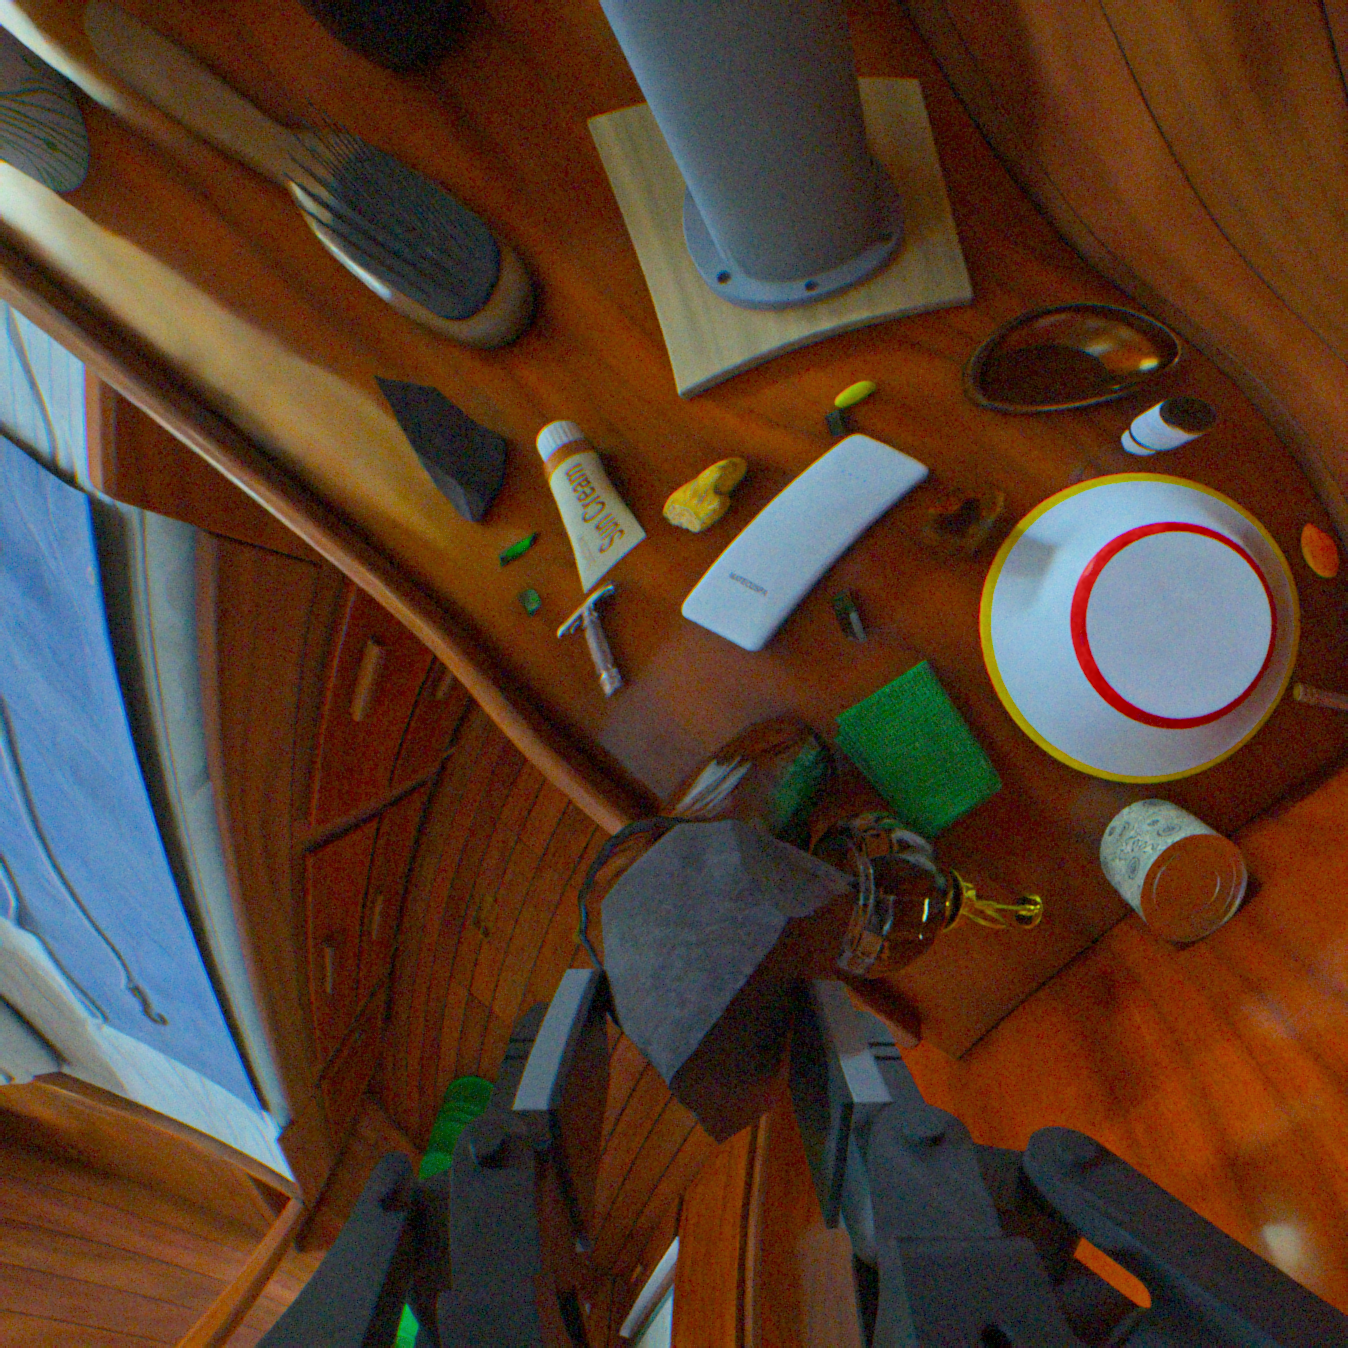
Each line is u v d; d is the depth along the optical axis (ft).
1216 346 0.299
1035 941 1.347
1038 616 0.769
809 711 0.788
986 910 1.025
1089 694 0.879
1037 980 1.428
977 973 1.343
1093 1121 1.133
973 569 0.718
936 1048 1.446
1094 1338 0.230
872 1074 0.219
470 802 1.219
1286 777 1.275
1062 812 1.147
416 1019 1.589
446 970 1.781
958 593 0.744
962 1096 1.415
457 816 1.150
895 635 0.758
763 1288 2.849
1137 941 1.334
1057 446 0.554
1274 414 0.526
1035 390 0.399
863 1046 0.233
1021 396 0.407
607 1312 4.347
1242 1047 1.026
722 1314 2.776
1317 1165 0.846
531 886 2.183
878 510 0.527
